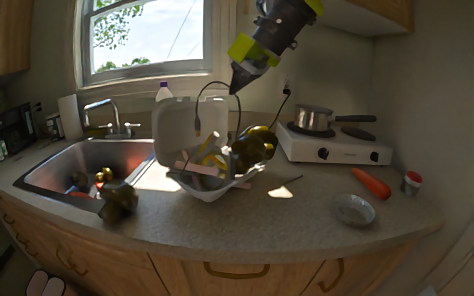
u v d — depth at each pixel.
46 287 0.459
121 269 0.422
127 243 0.283
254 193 0.402
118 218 0.288
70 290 0.542
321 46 0.620
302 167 0.512
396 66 0.462
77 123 0.739
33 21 0.501
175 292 0.450
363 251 0.264
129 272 0.423
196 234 0.294
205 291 0.427
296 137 0.522
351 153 0.502
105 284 0.539
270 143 0.450
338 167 0.512
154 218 0.322
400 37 0.388
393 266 0.379
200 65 0.760
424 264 0.288
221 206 0.361
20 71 0.592
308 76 0.687
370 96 0.674
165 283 0.424
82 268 0.494
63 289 0.500
